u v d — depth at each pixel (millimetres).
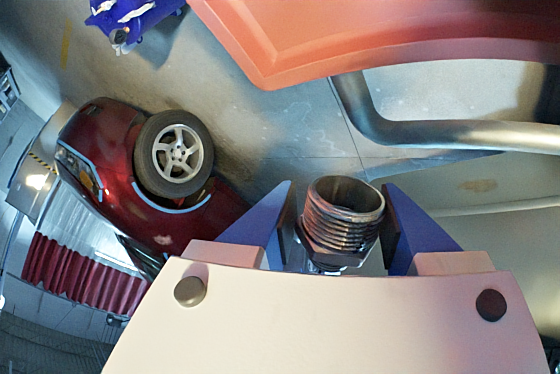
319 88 1074
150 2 494
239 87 1250
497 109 703
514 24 52
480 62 583
